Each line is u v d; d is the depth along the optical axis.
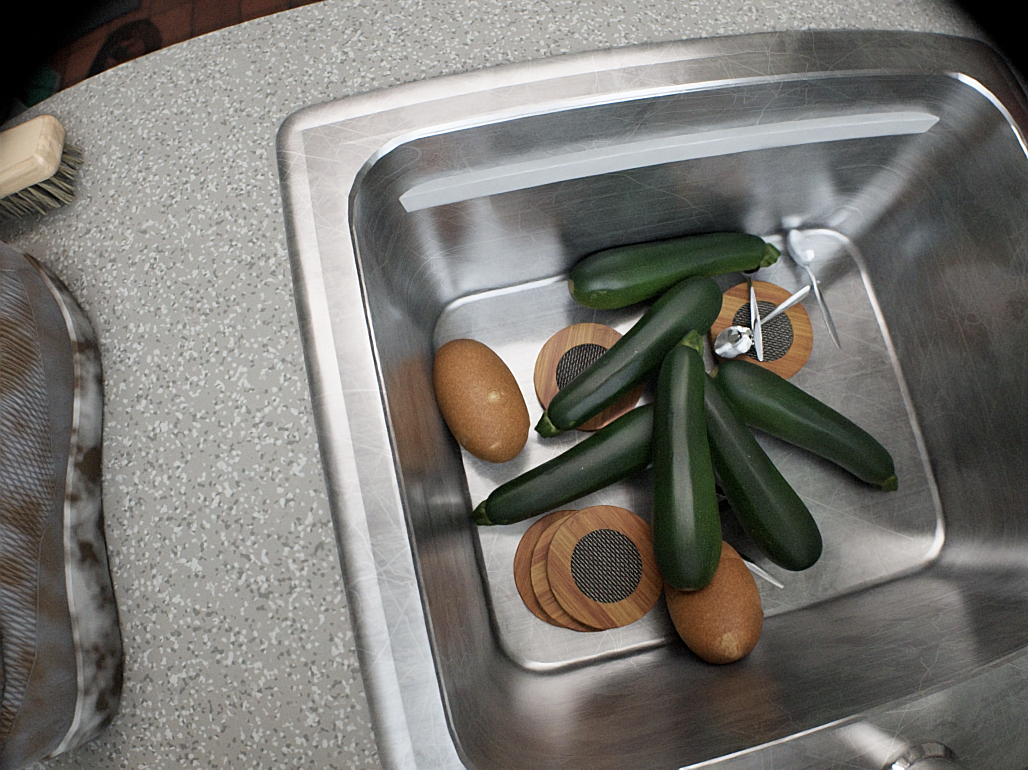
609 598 0.439
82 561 0.250
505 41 0.318
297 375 0.287
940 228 0.415
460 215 0.389
